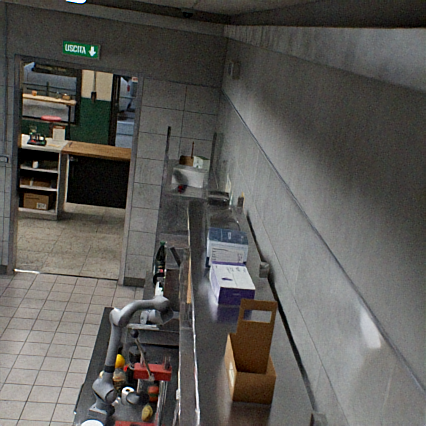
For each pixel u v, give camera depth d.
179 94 5.853
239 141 3.896
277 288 2.226
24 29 5.615
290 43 2.275
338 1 1.857
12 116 5.828
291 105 2.373
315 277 1.729
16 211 6.150
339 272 1.519
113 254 7.195
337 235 1.578
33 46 5.660
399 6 1.340
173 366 3.298
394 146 1.262
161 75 5.795
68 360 4.916
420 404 1.020
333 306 1.534
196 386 1.534
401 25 1.313
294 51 2.179
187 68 5.790
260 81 3.291
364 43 1.382
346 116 1.624
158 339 3.462
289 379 1.625
